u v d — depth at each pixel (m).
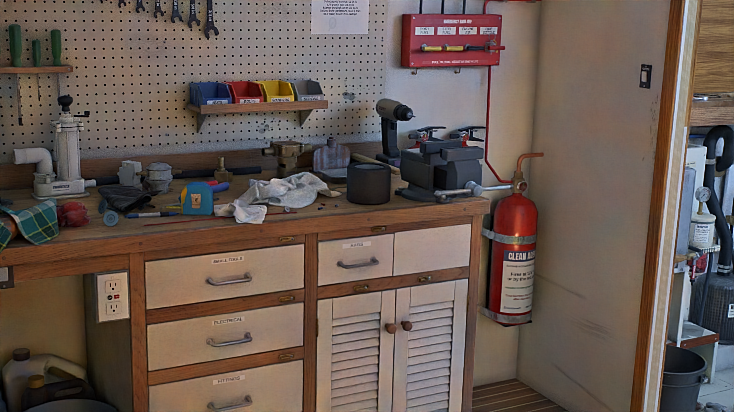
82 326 2.793
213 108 2.681
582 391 3.300
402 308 2.613
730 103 3.539
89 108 2.651
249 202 2.499
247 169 2.870
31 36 2.538
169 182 2.591
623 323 3.085
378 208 2.492
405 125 3.171
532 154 3.316
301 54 2.913
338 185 2.758
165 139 2.772
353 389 2.604
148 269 2.246
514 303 3.344
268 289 2.406
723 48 3.779
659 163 2.866
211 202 2.370
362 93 3.041
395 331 2.577
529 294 3.363
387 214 2.481
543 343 3.475
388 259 2.556
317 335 2.498
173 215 2.366
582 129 3.181
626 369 3.092
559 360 3.400
